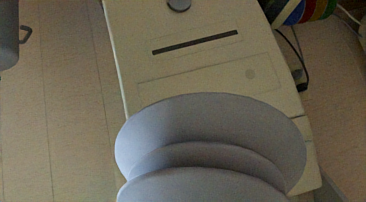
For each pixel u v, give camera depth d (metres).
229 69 0.210
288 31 0.571
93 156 0.702
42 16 0.936
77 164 0.712
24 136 0.808
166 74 0.236
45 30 0.909
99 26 0.824
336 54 0.490
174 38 0.242
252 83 0.197
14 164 0.791
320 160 0.449
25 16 0.972
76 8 0.885
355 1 0.434
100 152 0.697
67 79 0.810
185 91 0.223
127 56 0.258
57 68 0.838
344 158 0.418
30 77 0.870
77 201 0.678
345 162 0.414
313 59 0.521
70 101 0.782
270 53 0.197
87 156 0.708
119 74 0.257
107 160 0.683
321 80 0.498
